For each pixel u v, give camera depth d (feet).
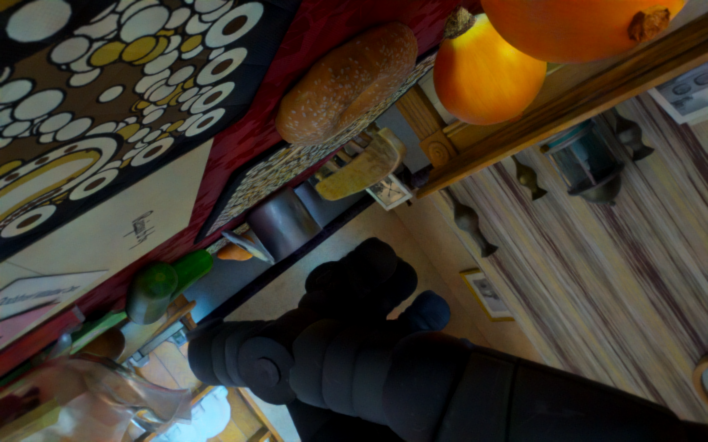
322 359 0.332
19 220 0.506
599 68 3.662
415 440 0.301
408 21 0.927
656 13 0.507
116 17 0.303
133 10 0.308
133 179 0.638
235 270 8.114
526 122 4.300
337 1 0.575
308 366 0.334
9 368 1.744
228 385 0.388
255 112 0.795
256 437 7.374
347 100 0.768
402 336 0.340
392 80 0.858
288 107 0.777
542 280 5.655
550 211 4.979
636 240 4.425
